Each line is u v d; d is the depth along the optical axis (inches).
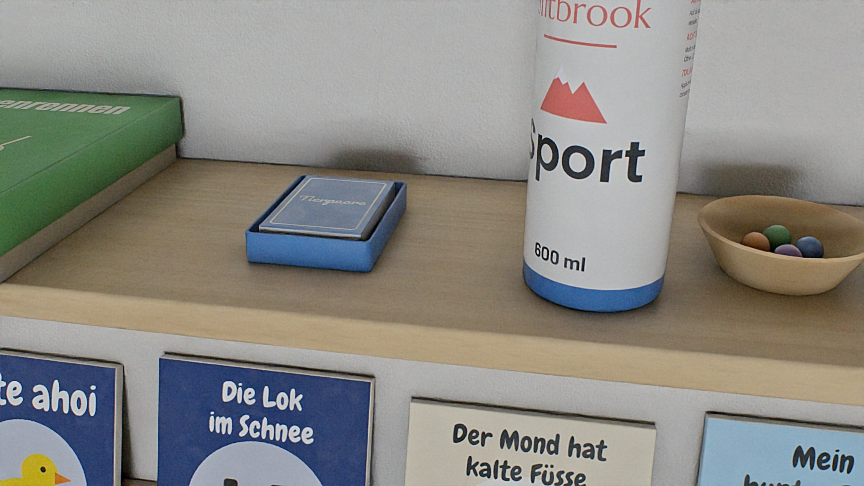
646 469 25.32
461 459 26.25
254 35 23.09
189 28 23.34
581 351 15.32
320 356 26.82
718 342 15.32
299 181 21.16
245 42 23.22
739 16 20.68
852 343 15.32
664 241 16.14
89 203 20.14
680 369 15.10
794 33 20.60
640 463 25.34
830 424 24.57
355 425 26.56
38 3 23.85
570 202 15.53
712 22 20.85
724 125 21.78
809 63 20.81
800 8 20.36
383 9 22.19
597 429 25.45
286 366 27.21
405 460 27.83
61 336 28.41
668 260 18.57
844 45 20.50
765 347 15.17
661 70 14.42
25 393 28.60
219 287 17.11
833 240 18.30
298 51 23.05
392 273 17.81
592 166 15.09
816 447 24.26
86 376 28.14
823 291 17.06
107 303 16.80
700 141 22.06
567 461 25.70
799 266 16.25
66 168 18.77
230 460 27.43
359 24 22.46
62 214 18.77
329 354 26.73
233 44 23.30
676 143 15.34
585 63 14.47
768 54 20.91
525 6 21.52
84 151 19.43
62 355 28.72
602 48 14.26
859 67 20.63
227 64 23.56
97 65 24.27
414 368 26.37
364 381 26.34
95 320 17.02
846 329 15.80
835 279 16.74
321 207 19.07
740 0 20.54
